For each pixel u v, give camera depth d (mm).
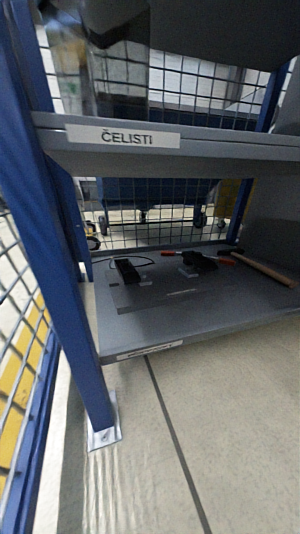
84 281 724
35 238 154
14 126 125
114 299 381
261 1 314
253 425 284
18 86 132
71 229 622
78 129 160
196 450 257
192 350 416
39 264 163
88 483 229
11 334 198
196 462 246
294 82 524
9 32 376
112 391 330
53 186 525
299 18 346
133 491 223
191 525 200
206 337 318
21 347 426
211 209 3192
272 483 228
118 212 2854
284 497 218
